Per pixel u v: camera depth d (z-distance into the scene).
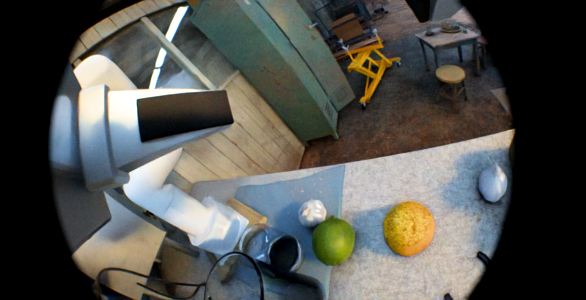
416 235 0.138
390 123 1.305
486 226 0.085
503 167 0.090
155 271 0.497
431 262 0.122
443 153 0.189
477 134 0.635
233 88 1.247
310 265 0.231
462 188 0.140
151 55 1.619
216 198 0.587
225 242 0.325
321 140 1.798
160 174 0.262
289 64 1.156
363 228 0.220
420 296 0.103
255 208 0.411
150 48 1.535
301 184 0.365
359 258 0.193
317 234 0.202
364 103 1.607
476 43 0.533
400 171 0.233
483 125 0.607
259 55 1.142
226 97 0.055
